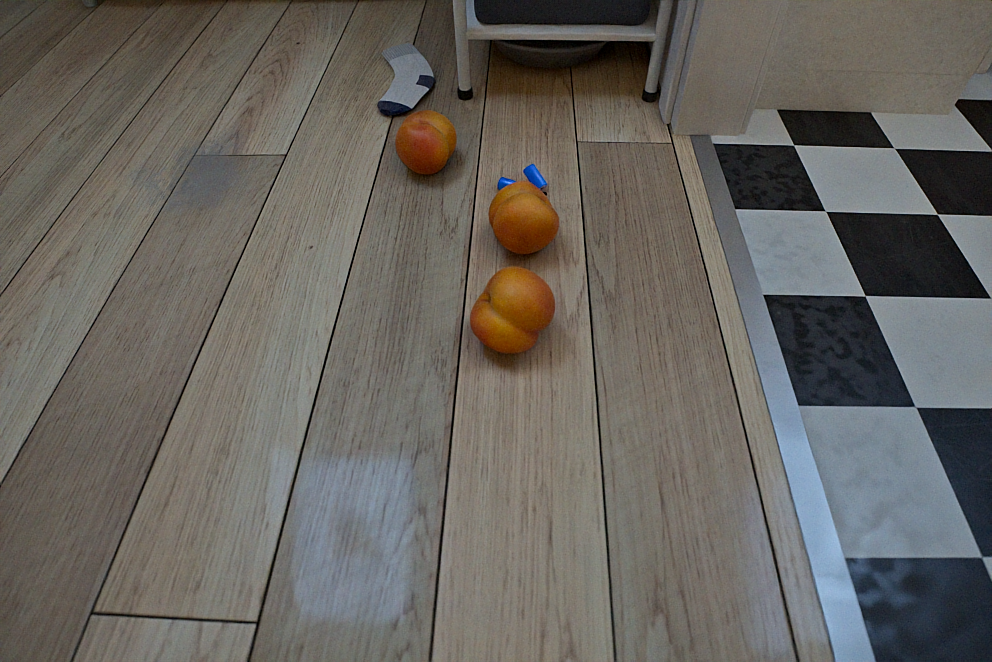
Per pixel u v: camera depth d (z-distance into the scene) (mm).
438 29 1139
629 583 495
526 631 472
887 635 465
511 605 485
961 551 506
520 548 515
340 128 924
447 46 1093
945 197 812
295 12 1198
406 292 705
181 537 521
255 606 485
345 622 478
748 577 497
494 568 504
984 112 952
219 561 508
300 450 576
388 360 643
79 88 1022
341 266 732
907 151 881
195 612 481
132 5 1243
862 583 491
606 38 890
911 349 646
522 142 894
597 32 886
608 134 907
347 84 1009
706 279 714
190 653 461
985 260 733
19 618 476
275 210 801
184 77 1037
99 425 593
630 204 802
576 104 961
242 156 881
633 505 538
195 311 689
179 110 967
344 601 488
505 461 567
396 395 615
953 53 865
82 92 1013
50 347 657
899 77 899
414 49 1062
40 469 562
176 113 962
